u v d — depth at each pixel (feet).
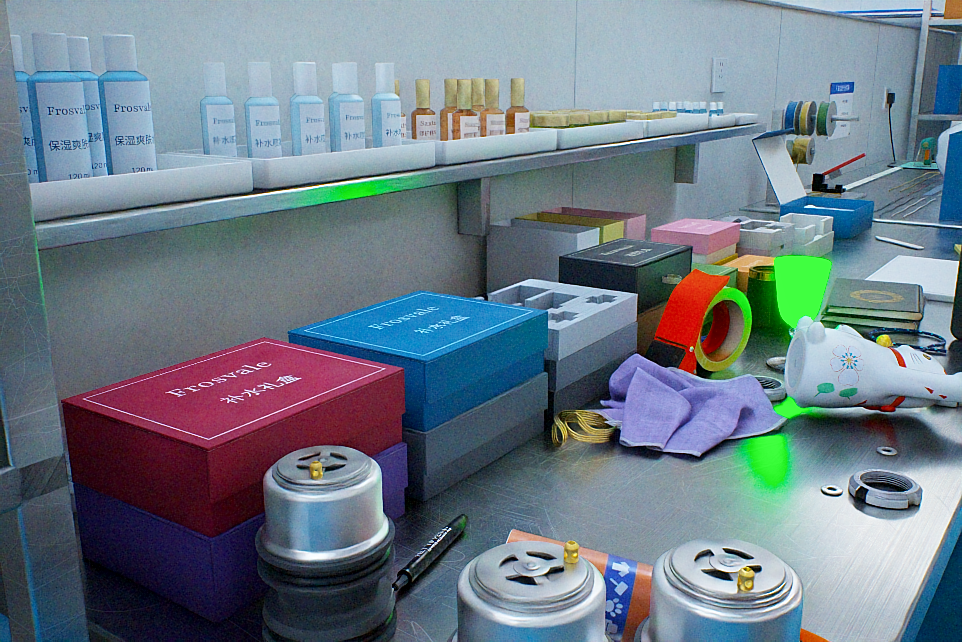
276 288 3.887
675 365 3.624
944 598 6.721
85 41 2.753
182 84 3.363
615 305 3.508
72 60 2.737
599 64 5.846
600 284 3.873
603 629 1.524
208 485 1.977
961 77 13.166
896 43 12.294
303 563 1.867
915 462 2.901
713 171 7.674
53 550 1.630
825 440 3.076
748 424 3.186
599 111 4.919
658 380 3.278
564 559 1.558
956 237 6.772
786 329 4.390
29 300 1.526
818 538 2.434
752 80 8.103
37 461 1.581
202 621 2.075
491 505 2.625
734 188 8.133
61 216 2.418
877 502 2.604
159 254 3.391
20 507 1.569
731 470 2.849
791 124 8.017
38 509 1.595
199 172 2.752
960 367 3.823
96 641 2.060
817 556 2.344
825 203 7.380
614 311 3.509
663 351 3.699
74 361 3.174
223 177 2.827
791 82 8.980
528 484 2.757
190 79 3.388
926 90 14.376
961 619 6.463
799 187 7.391
